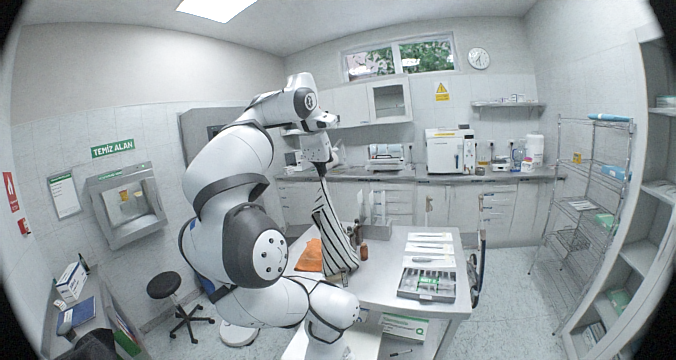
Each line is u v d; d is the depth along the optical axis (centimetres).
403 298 56.5
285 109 47.6
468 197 168.2
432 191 183.3
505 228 155.1
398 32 212.5
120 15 69.9
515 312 88.4
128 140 106.8
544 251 131.0
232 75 206.5
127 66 96.3
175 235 142.9
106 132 88.4
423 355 74.5
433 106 220.6
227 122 174.6
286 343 109.1
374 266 76.3
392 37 217.6
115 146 96.3
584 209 68.1
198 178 22.3
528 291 99.6
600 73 51.2
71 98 56.2
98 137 82.2
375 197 219.9
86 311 30.3
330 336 43.4
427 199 143.6
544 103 138.9
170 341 89.7
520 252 147.1
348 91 230.3
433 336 85.4
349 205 236.8
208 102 180.4
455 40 185.8
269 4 142.5
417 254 78.6
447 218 182.0
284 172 273.3
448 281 55.3
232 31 174.1
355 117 234.9
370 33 227.5
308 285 45.5
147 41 107.4
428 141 175.5
